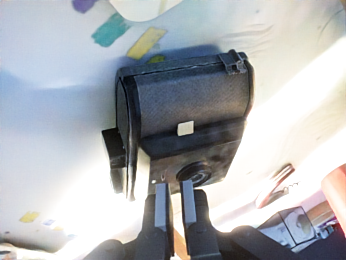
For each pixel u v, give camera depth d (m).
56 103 0.224
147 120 0.204
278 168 0.453
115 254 0.139
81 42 0.195
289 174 0.448
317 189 0.615
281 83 0.300
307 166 0.493
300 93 0.325
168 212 0.163
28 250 0.355
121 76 0.202
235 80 0.217
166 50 0.224
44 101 0.219
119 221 0.404
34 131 0.237
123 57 0.215
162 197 0.174
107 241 0.147
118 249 0.142
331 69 0.312
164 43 0.218
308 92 0.329
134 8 0.174
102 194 0.340
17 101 0.210
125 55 0.215
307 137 0.411
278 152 0.412
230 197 0.470
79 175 0.300
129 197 0.271
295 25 0.247
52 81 0.209
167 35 0.214
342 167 0.550
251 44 0.247
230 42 0.238
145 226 0.161
